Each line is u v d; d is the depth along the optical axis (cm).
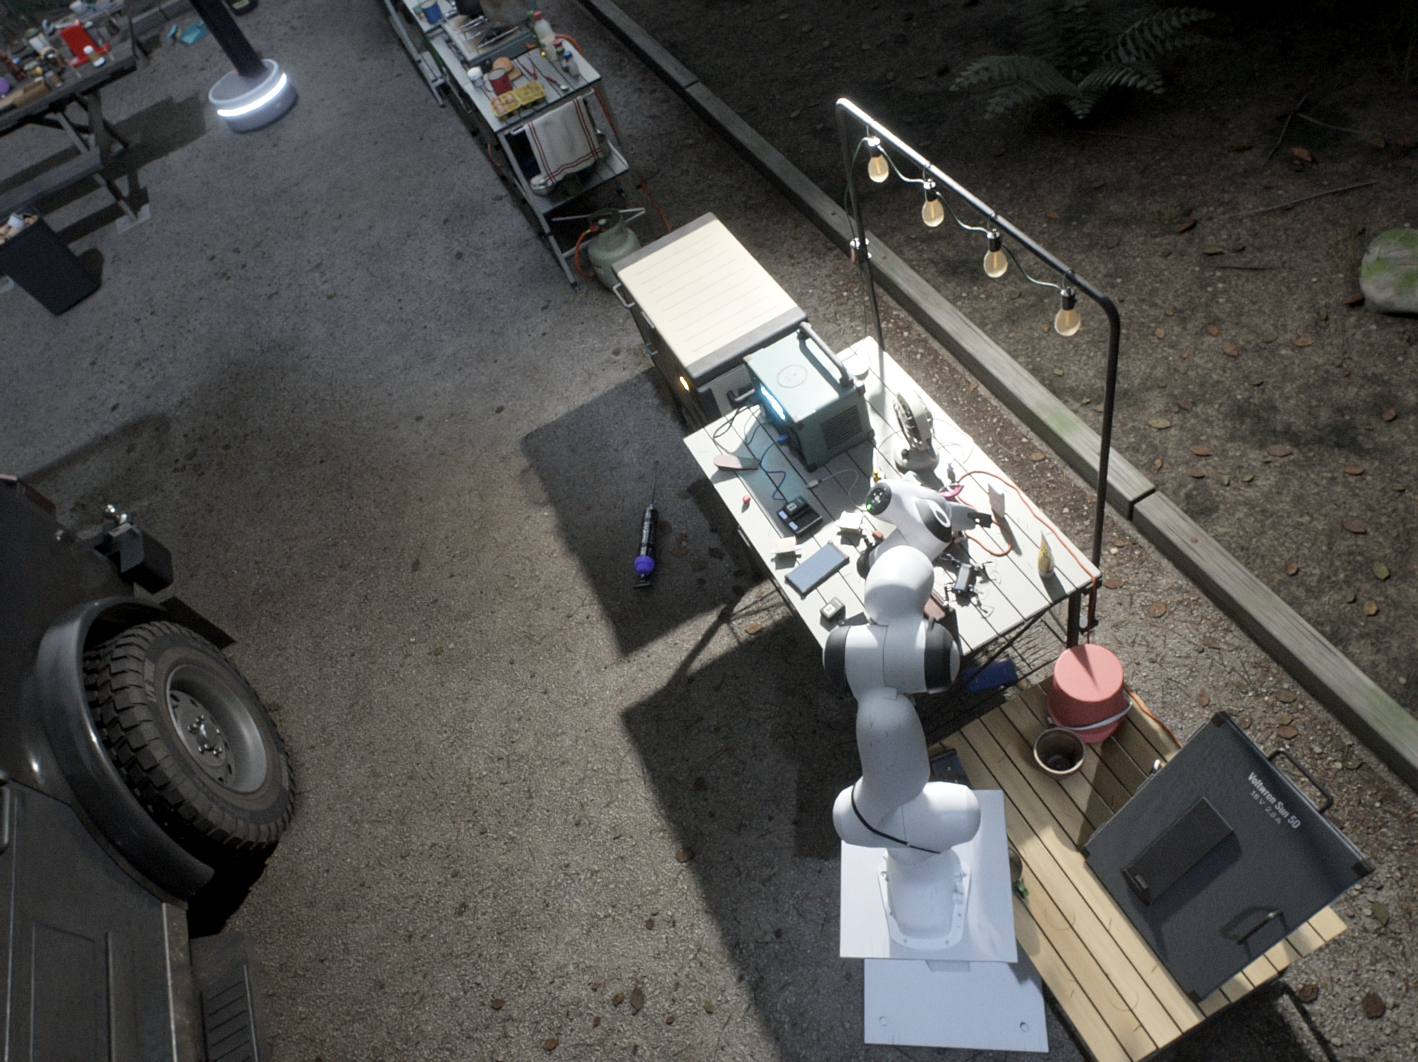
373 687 353.9
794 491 262.6
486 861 302.3
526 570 367.5
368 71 667.5
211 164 646.2
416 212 541.4
